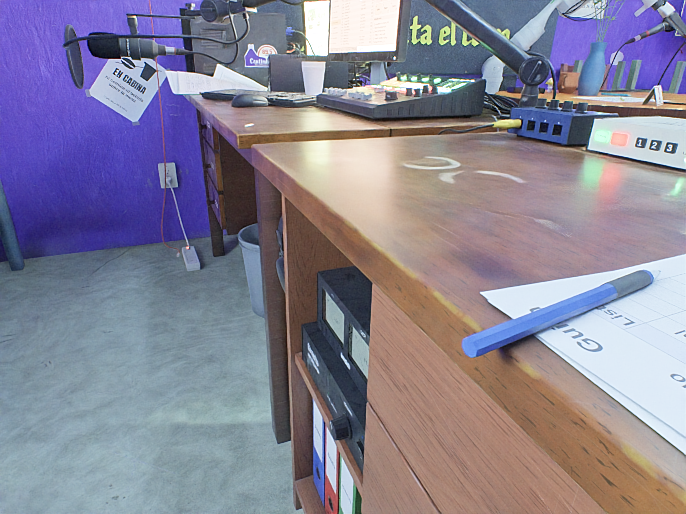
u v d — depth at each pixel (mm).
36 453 1028
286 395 1012
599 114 633
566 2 2019
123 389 1232
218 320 1567
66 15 1752
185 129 2075
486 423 232
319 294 659
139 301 1682
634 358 174
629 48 2927
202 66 1733
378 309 340
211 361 1353
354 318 537
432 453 291
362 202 369
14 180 1892
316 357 649
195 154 2134
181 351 1397
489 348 171
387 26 1134
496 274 245
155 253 2102
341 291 598
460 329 208
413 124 856
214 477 976
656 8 1756
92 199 2036
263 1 1086
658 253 277
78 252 2098
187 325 1535
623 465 136
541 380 165
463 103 948
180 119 2051
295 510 907
